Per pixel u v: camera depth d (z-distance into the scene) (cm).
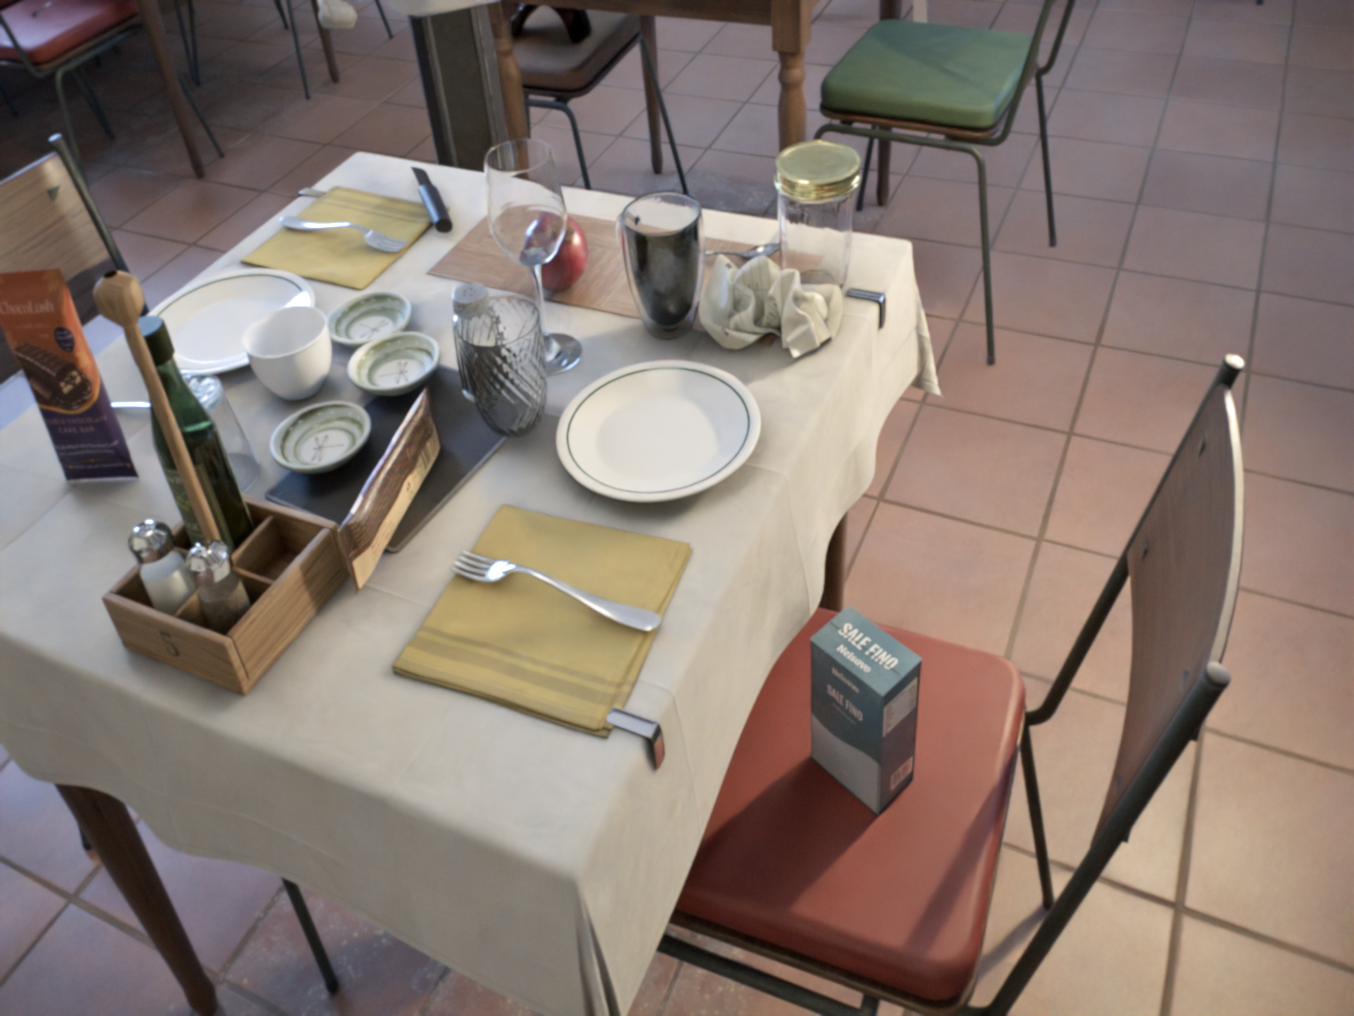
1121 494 212.6
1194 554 92.0
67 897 171.3
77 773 104.7
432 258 137.6
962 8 390.3
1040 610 194.0
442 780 82.4
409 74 393.2
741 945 109.9
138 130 379.2
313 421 112.6
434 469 107.8
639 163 329.6
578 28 267.4
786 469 103.8
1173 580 95.5
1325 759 168.6
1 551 105.4
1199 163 298.9
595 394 112.0
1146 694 91.9
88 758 102.5
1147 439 222.9
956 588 199.3
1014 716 120.0
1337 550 197.9
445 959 89.2
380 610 95.4
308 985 157.6
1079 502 212.1
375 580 98.0
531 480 105.8
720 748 97.6
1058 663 185.7
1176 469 101.7
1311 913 152.1
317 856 91.5
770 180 314.8
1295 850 158.8
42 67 305.1
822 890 107.3
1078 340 248.4
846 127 237.7
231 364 121.1
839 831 111.5
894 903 105.7
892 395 134.1
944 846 109.5
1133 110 324.0
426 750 84.4
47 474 113.2
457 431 111.8
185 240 319.8
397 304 127.4
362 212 147.4
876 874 108.0
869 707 105.3
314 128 367.4
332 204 149.7
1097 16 374.4
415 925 88.8
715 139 336.6
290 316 120.0
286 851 93.8
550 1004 84.7
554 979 82.7
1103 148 309.4
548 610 93.3
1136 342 245.9
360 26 431.8
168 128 378.0
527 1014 151.7
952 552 205.7
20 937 166.8
